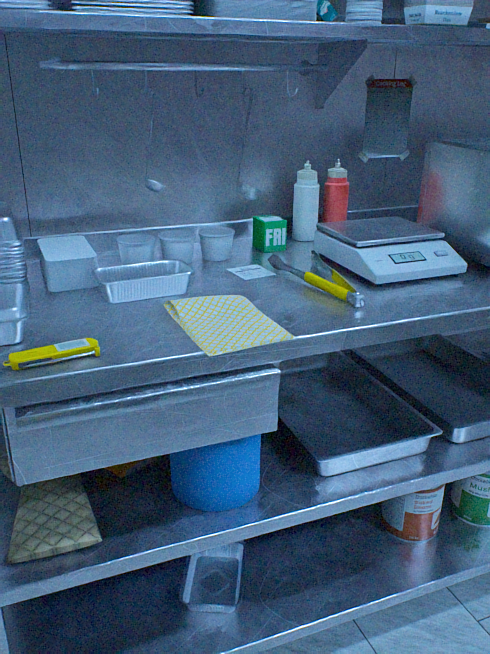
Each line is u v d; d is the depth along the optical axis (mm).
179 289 1236
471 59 1758
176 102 1495
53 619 1388
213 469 1193
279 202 1696
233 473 1208
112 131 1464
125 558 1117
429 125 1786
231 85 1530
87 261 1258
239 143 1592
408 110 1740
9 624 1375
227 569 1529
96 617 1394
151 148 1513
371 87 1671
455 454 1428
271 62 1546
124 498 1271
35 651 1311
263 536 1641
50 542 1118
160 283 1209
